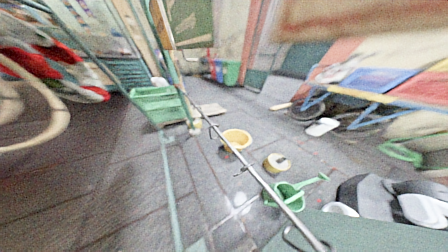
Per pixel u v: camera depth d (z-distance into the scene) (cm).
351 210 53.2
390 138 124.9
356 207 55.9
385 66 108.2
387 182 65.8
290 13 5.1
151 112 106.0
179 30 19.7
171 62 55.3
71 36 36.5
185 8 14.0
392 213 53.4
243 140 100.3
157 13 28.8
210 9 9.9
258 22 204.1
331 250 11.0
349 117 147.5
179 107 116.8
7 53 21.4
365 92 91.8
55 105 23.5
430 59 89.4
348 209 53.0
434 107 70.0
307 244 38.0
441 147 101.2
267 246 47.6
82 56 153.4
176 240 38.9
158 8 25.7
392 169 91.7
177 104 121.0
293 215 13.6
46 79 26.2
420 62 93.2
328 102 154.7
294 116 162.9
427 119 101.3
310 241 11.8
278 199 15.1
